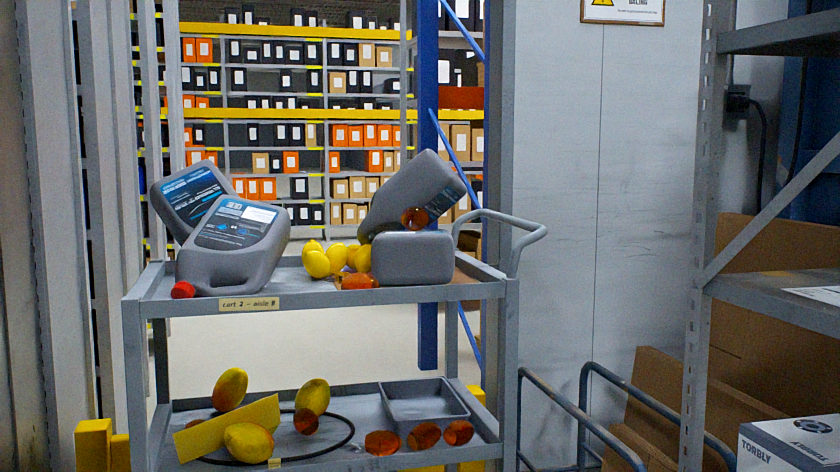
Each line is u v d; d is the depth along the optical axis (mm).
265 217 1526
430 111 3450
